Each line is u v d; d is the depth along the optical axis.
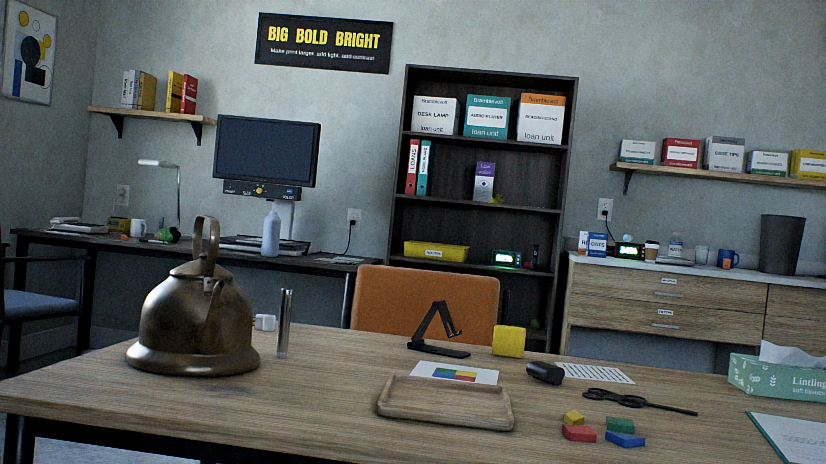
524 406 1.173
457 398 1.150
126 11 4.283
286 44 4.164
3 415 3.014
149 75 4.158
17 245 3.624
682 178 3.940
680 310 3.377
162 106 4.272
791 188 3.877
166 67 4.263
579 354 4.015
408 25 4.092
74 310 3.315
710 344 3.933
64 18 3.981
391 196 4.127
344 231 4.163
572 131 3.649
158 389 1.059
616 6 3.959
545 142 3.737
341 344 1.530
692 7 3.913
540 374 1.351
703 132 3.922
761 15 3.873
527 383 1.341
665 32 3.932
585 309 3.427
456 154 4.069
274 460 0.957
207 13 4.226
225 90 4.225
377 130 4.127
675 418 1.195
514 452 0.937
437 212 4.089
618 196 3.982
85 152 4.311
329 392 1.138
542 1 4.004
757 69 3.882
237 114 4.220
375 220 4.141
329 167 4.165
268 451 0.958
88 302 4.259
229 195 4.237
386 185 4.129
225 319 1.178
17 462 0.992
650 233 3.967
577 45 3.988
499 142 3.697
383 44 4.099
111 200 4.322
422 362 1.425
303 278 4.198
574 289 3.431
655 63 3.942
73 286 4.332
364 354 1.452
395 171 3.758
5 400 0.960
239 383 1.137
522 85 3.925
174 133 4.267
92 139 4.327
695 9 3.911
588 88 3.986
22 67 3.674
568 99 3.968
